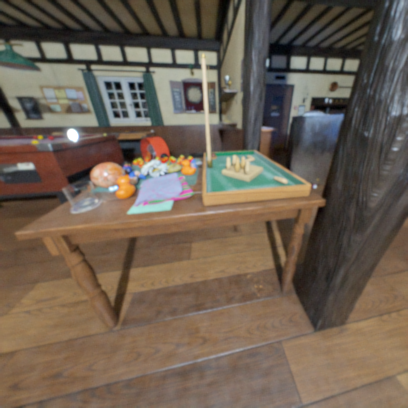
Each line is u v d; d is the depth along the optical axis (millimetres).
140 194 572
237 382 564
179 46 3354
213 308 786
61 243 484
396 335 681
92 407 518
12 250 1155
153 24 2873
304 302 767
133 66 3437
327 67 4150
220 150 4541
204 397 535
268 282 908
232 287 883
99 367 602
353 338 673
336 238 541
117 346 658
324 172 1968
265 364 605
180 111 3846
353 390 545
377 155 393
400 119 342
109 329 711
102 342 670
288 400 527
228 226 1387
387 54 360
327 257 590
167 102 3836
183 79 3601
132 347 654
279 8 2494
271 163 917
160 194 584
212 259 1062
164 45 3307
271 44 3623
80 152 1634
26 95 3333
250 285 893
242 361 613
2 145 1259
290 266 750
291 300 817
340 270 535
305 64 4029
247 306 793
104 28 2929
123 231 526
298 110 4466
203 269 992
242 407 515
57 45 3114
